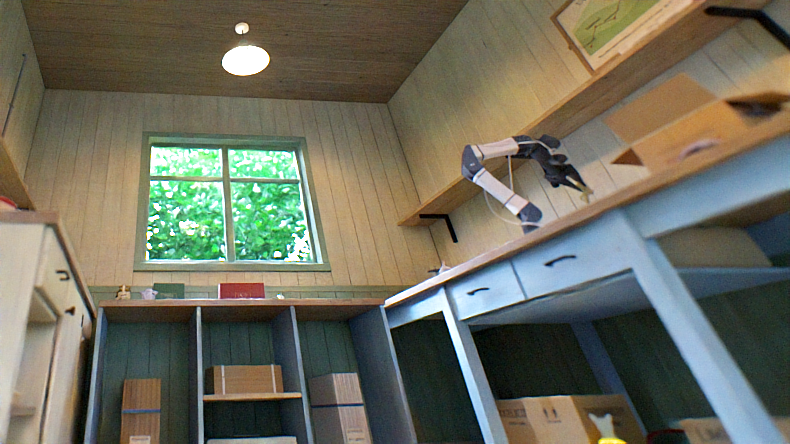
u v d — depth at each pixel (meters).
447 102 3.069
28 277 1.242
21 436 1.396
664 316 1.147
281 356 2.446
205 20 2.989
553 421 1.551
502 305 1.684
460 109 2.935
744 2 1.468
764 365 1.445
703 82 1.644
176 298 2.441
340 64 3.406
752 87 1.509
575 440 1.482
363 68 3.453
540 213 1.748
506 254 1.649
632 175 1.869
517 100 2.480
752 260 1.306
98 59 3.285
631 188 1.223
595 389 1.974
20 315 1.183
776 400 1.413
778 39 1.434
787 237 1.364
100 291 2.697
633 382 1.825
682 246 1.309
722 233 1.351
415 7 2.942
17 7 2.751
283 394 2.110
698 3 1.472
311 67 3.426
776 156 0.971
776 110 1.215
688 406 1.639
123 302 2.239
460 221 2.883
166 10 2.906
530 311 1.690
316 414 2.368
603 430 1.398
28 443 1.388
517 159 2.361
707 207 1.086
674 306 1.127
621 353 1.876
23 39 2.913
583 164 2.083
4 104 2.607
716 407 1.035
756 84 1.500
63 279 1.516
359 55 3.324
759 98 1.175
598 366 1.887
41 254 1.302
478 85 2.784
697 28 1.564
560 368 2.143
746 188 1.017
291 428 2.229
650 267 1.185
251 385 2.195
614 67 1.734
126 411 2.016
